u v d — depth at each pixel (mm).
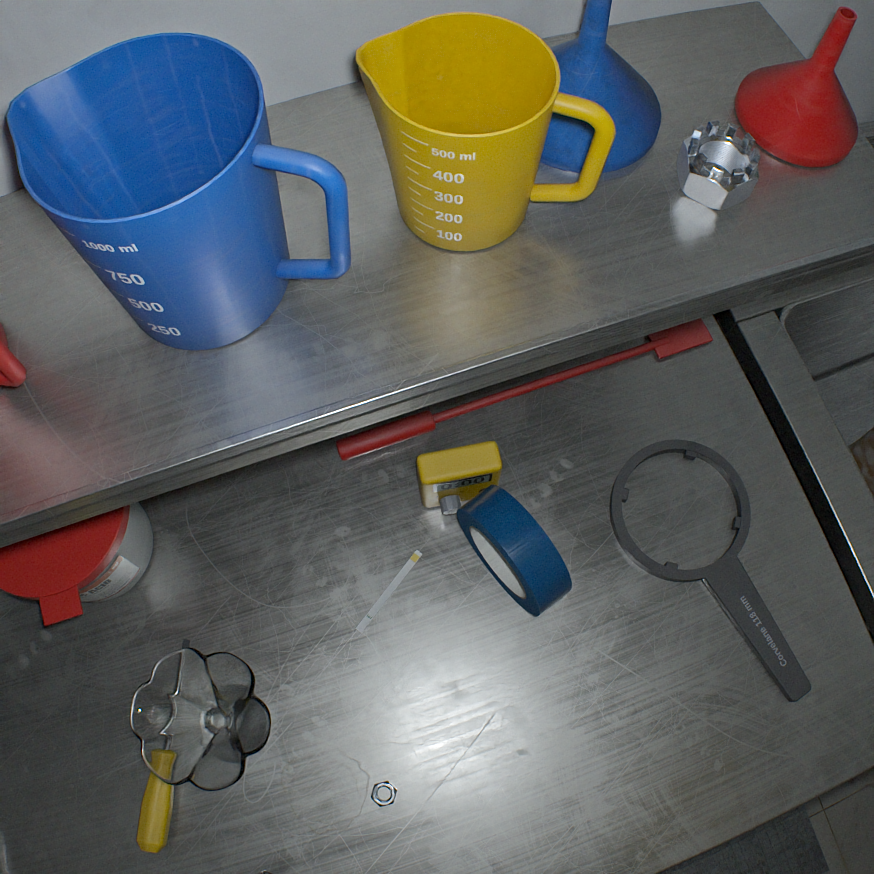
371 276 457
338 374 433
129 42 353
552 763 687
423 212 434
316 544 765
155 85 381
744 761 683
